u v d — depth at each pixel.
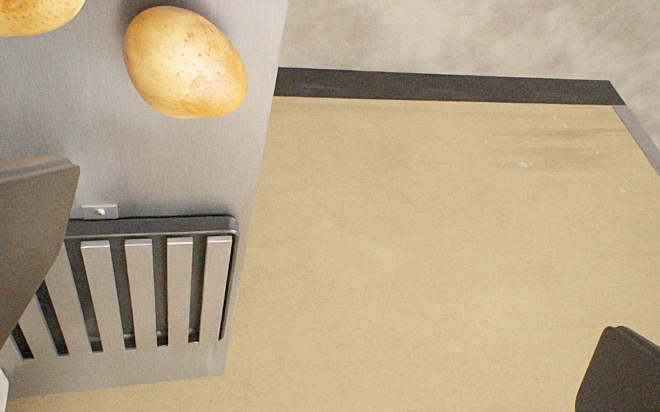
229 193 0.559
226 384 0.942
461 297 1.144
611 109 1.650
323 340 1.025
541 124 1.542
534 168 1.427
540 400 1.043
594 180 1.446
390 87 1.503
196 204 0.563
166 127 0.474
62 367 0.794
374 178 1.294
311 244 1.147
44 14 0.319
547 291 1.199
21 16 0.313
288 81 1.433
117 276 0.632
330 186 1.252
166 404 0.904
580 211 1.367
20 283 0.063
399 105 1.469
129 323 0.722
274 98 1.387
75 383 0.844
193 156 0.508
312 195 1.225
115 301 0.623
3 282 0.059
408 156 1.361
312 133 1.341
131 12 0.386
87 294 0.650
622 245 1.327
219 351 0.851
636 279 1.271
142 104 0.451
